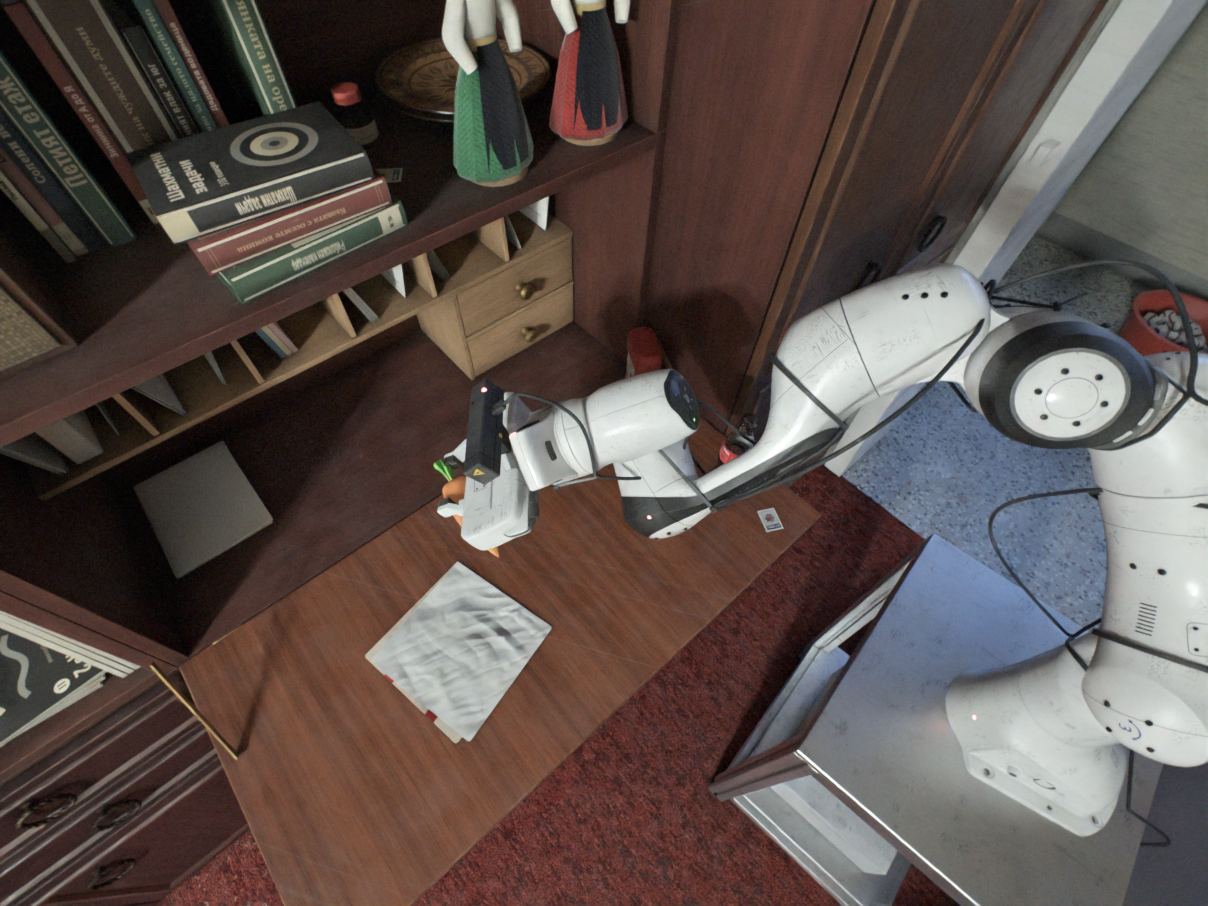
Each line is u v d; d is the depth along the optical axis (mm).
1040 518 1809
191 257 591
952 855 722
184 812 1028
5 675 750
